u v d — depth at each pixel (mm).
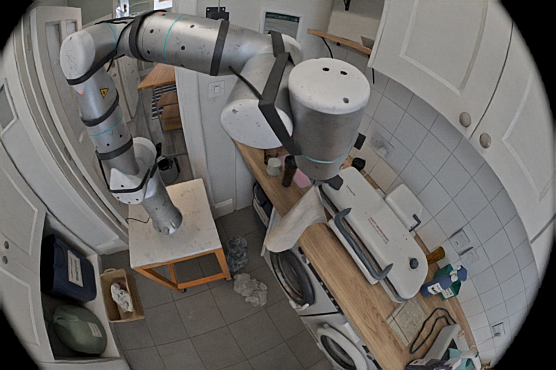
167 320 1032
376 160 923
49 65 317
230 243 1562
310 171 313
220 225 1677
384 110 773
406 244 537
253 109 204
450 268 525
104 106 263
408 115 660
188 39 213
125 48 204
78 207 779
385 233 565
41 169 471
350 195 665
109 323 798
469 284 410
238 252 1454
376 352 391
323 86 172
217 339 1014
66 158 633
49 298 453
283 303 1273
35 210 454
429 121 569
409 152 718
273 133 237
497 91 135
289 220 586
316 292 814
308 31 773
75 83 173
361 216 606
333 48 882
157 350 829
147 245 684
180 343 927
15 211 259
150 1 2705
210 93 866
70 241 849
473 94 213
